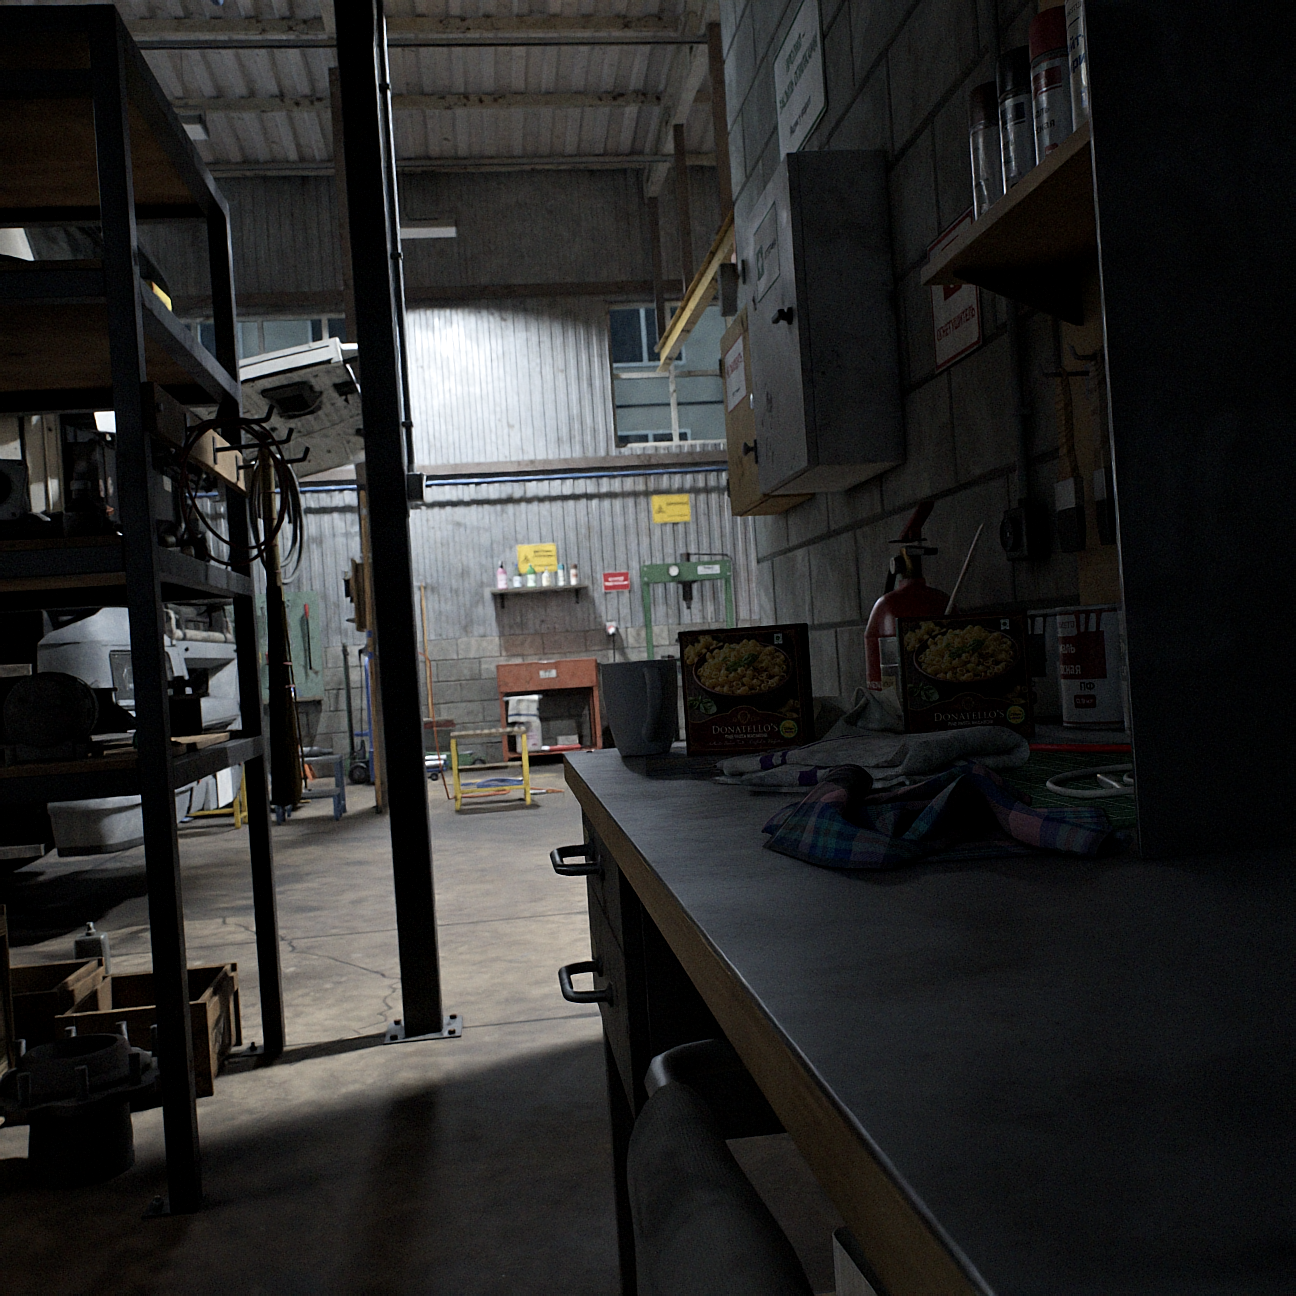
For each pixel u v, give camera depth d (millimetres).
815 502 3021
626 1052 1126
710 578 12128
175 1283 2145
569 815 8037
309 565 12153
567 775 1501
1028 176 1304
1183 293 630
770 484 2648
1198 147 631
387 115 3521
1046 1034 370
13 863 6955
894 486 2441
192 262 12036
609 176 12513
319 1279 2125
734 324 3194
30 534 2459
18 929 5443
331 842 7529
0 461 2453
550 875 5887
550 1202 2363
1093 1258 239
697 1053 544
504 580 12237
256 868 3429
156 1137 2840
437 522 12293
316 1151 2693
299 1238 2284
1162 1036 361
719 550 12627
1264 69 636
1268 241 636
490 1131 2740
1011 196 1347
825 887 610
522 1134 2710
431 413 12292
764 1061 427
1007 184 1497
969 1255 243
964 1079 338
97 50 2412
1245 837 633
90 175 3172
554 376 12445
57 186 3228
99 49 2413
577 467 12400
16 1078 2614
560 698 12429
